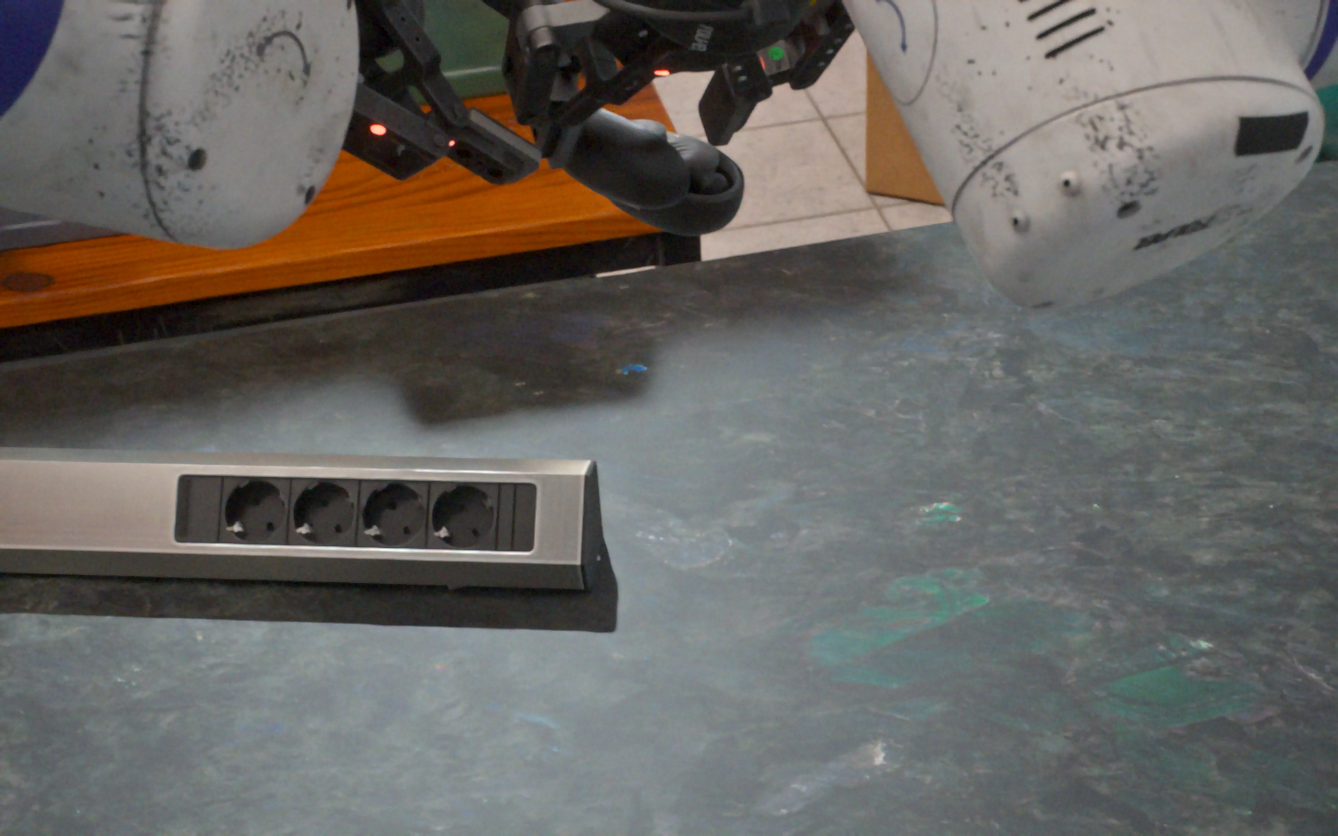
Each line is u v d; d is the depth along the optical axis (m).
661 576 1.092
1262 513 1.110
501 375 1.257
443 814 0.957
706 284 1.332
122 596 1.100
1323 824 0.925
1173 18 0.523
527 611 1.074
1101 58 0.521
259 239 0.579
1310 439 1.163
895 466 1.161
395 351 1.285
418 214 1.430
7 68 0.484
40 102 0.501
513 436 1.204
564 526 1.068
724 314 1.301
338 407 1.237
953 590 1.070
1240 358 1.232
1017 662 1.023
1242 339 1.249
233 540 1.088
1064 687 1.006
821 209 3.028
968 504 1.129
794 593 1.075
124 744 1.006
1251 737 0.972
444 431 1.211
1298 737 0.971
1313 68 0.583
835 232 2.971
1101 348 1.249
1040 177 0.527
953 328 1.275
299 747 0.999
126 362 1.290
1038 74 0.526
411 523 1.095
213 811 0.966
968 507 1.127
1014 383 1.223
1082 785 0.952
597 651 1.045
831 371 1.243
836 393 1.223
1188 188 0.525
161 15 0.523
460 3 1.654
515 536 1.071
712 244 2.961
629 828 0.944
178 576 1.104
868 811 0.945
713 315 1.301
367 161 0.768
